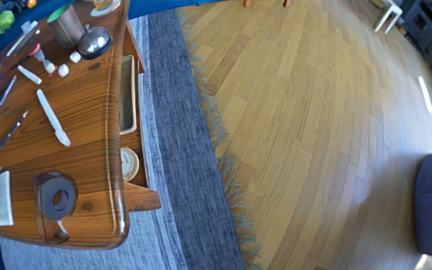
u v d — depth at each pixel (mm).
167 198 617
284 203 623
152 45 885
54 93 253
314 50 930
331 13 1179
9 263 375
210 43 899
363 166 675
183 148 685
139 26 957
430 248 311
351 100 808
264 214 609
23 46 324
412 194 604
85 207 190
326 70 873
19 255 426
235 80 810
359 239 550
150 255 538
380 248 516
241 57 866
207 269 528
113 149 227
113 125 240
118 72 284
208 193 628
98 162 212
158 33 924
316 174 663
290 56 891
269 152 693
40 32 349
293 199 628
